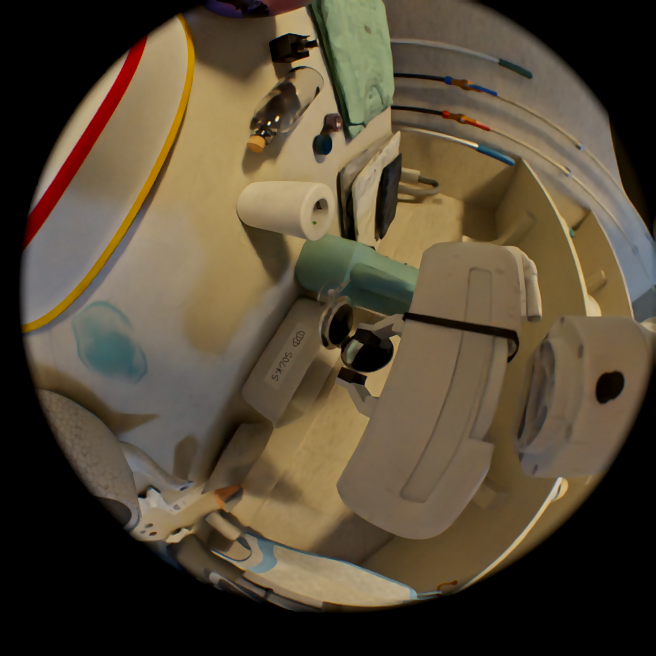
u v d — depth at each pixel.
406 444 0.069
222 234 0.131
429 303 0.108
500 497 0.067
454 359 0.080
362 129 0.233
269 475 0.278
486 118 0.278
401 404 0.085
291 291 0.265
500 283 0.080
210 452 0.165
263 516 0.211
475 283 0.095
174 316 0.108
